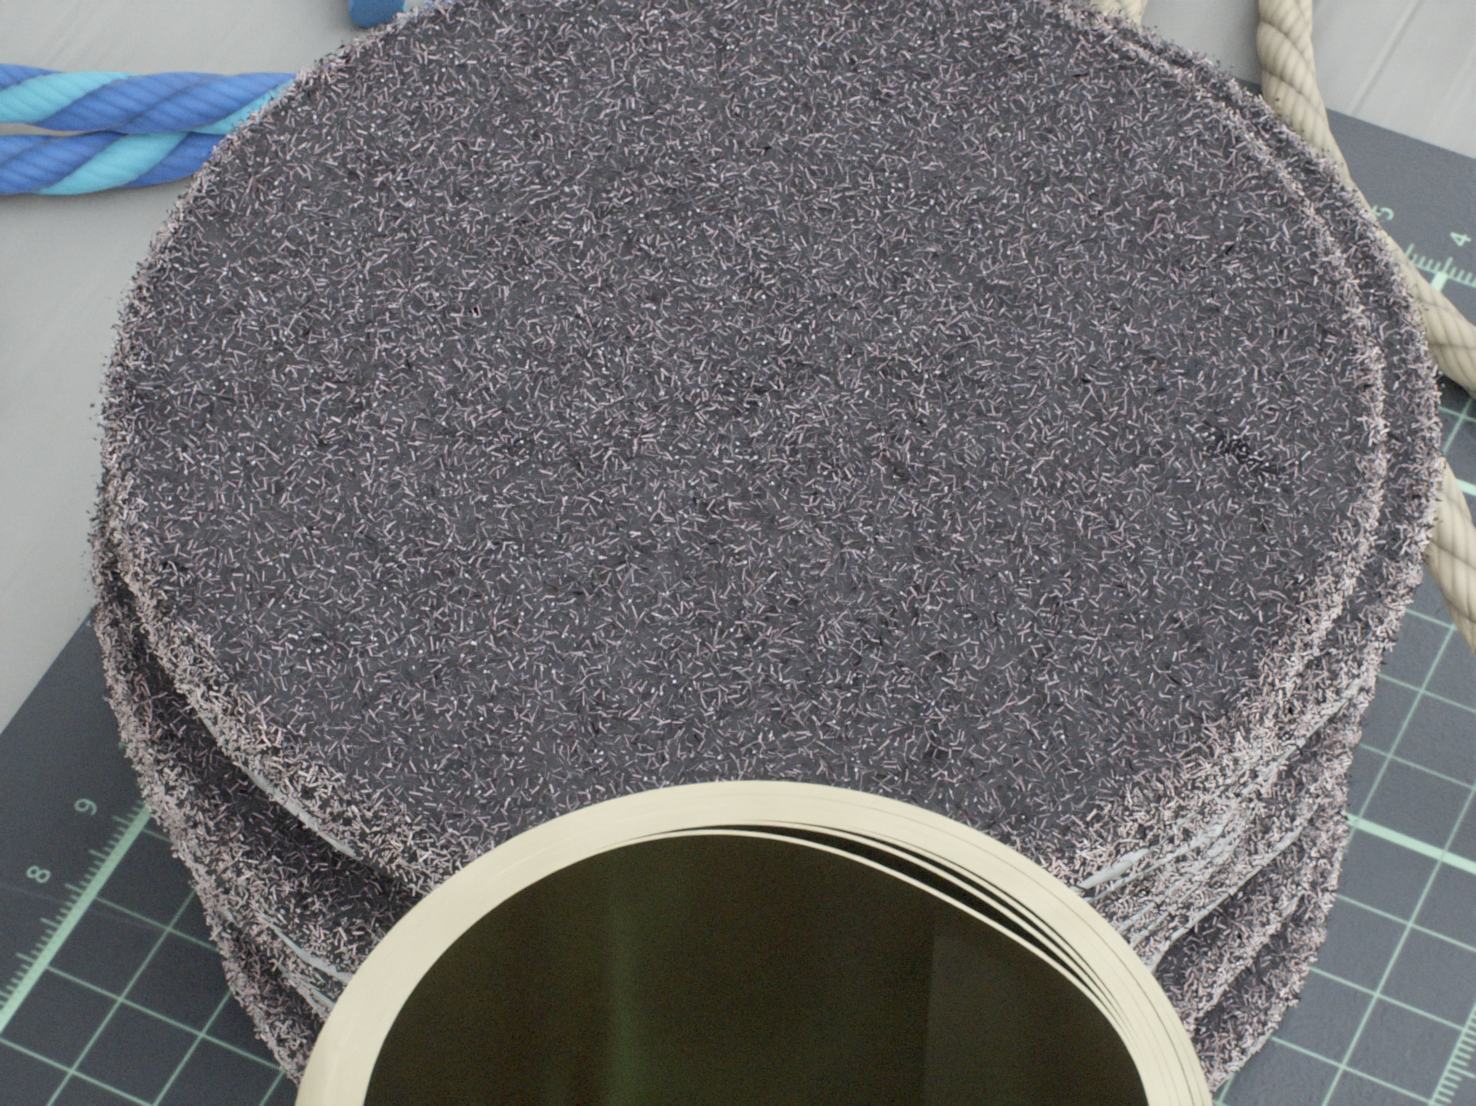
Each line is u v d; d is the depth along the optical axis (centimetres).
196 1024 46.6
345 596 41.5
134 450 42.5
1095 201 44.6
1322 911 46.5
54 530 51.0
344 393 43.0
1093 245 44.2
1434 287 53.0
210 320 43.6
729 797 30.2
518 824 39.8
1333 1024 46.6
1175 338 43.3
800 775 40.2
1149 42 47.3
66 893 47.6
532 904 30.0
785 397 43.0
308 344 43.4
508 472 42.4
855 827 30.0
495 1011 30.6
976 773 40.2
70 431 51.9
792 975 31.3
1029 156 44.9
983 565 41.7
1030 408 42.9
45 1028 46.6
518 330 43.4
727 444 42.6
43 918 47.4
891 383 42.9
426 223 44.3
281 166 44.8
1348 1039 46.5
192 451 42.6
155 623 41.5
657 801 30.2
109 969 47.0
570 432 42.5
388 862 40.2
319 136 45.1
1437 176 54.1
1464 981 46.9
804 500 42.1
